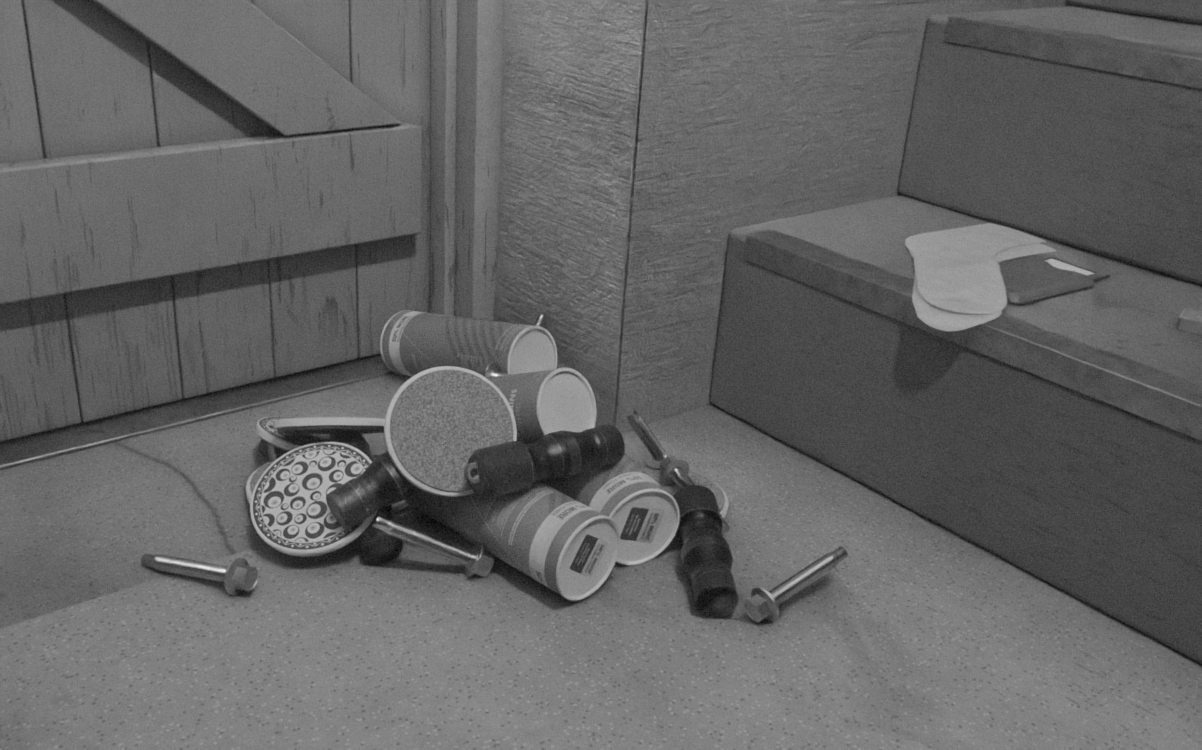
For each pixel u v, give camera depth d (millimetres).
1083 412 854
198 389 1107
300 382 1160
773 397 1099
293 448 961
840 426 1042
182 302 1064
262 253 1072
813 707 766
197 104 1006
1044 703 783
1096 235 1077
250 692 749
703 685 780
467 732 727
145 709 729
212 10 965
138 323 1046
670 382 1127
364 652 792
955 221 1162
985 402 917
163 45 951
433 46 1120
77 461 1002
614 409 1097
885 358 985
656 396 1121
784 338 1071
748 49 1029
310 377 1172
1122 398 826
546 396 907
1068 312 940
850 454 1040
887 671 805
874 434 1013
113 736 706
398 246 1188
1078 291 988
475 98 1106
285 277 1121
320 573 872
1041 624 865
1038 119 1096
